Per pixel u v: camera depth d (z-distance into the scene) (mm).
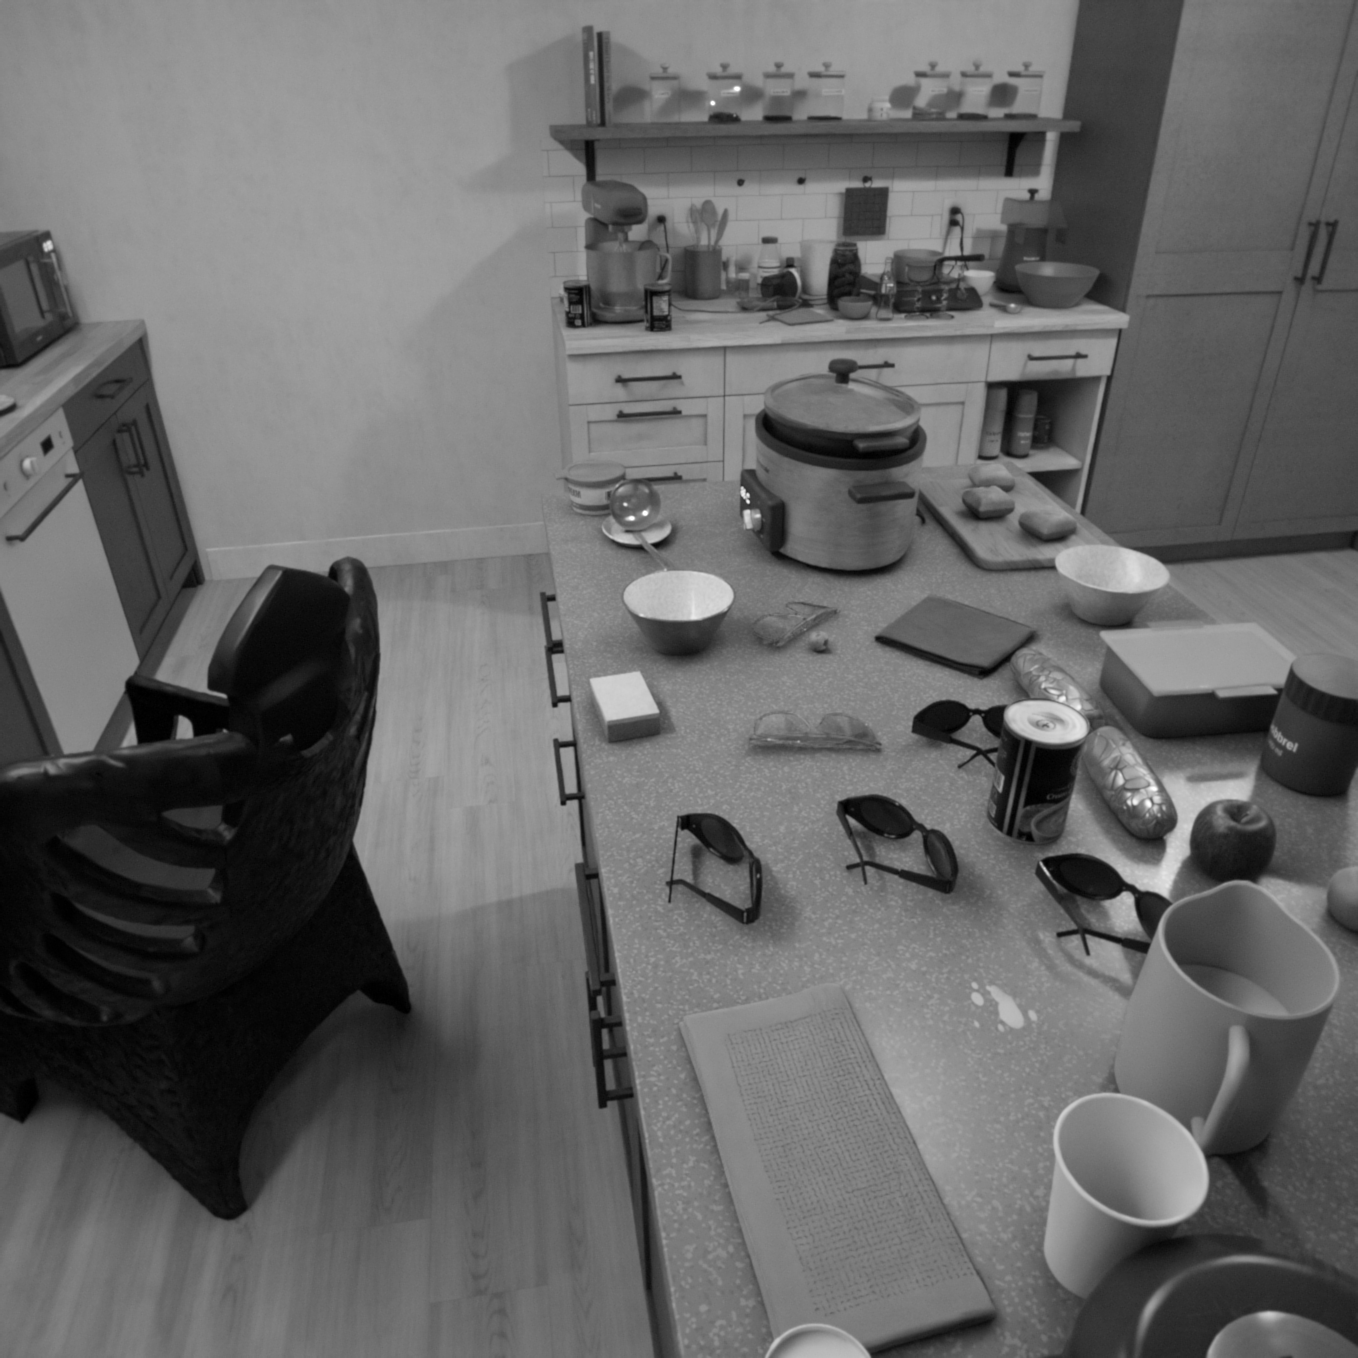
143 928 1674
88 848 1843
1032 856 1019
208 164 3031
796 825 1065
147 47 2852
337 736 1382
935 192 3409
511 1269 1587
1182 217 3019
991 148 3363
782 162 3285
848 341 3026
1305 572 3651
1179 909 751
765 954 914
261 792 1293
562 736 2831
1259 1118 710
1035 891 977
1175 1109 728
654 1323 1365
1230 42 2782
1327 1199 706
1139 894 929
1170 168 2930
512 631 3341
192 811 1913
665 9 3019
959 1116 771
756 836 1051
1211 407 3364
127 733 2867
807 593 1512
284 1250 1613
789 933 936
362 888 1828
